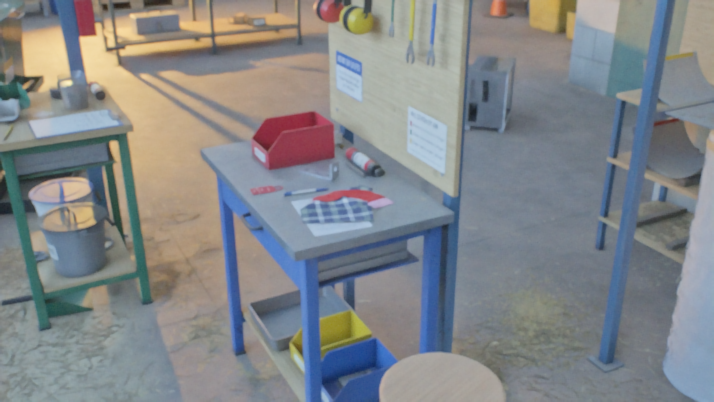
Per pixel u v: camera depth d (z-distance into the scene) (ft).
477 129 17.560
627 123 17.861
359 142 16.810
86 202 10.979
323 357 8.100
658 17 7.595
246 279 11.352
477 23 28.739
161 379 9.193
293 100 19.767
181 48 25.233
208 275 11.470
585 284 11.166
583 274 11.432
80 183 11.261
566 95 19.996
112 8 22.455
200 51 24.836
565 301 10.734
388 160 15.795
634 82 18.767
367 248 6.801
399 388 6.226
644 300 10.761
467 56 6.591
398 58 7.354
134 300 10.839
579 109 18.881
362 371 8.195
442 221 6.948
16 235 12.743
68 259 10.079
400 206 7.098
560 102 19.433
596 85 20.199
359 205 7.068
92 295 10.963
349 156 8.089
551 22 27.011
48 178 14.978
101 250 10.341
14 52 13.563
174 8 31.934
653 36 7.695
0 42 12.427
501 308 10.581
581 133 17.247
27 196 14.186
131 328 10.194
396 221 6.805
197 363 9.471
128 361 9.528
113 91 20.592
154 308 10.641
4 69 12.913
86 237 10.013
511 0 33.224
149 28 23.857
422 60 6.961
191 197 14.123
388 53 7.514
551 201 13.858
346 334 8.820
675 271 11.506
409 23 7.038
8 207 13.435
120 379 9.194
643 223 11.633
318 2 8.034
